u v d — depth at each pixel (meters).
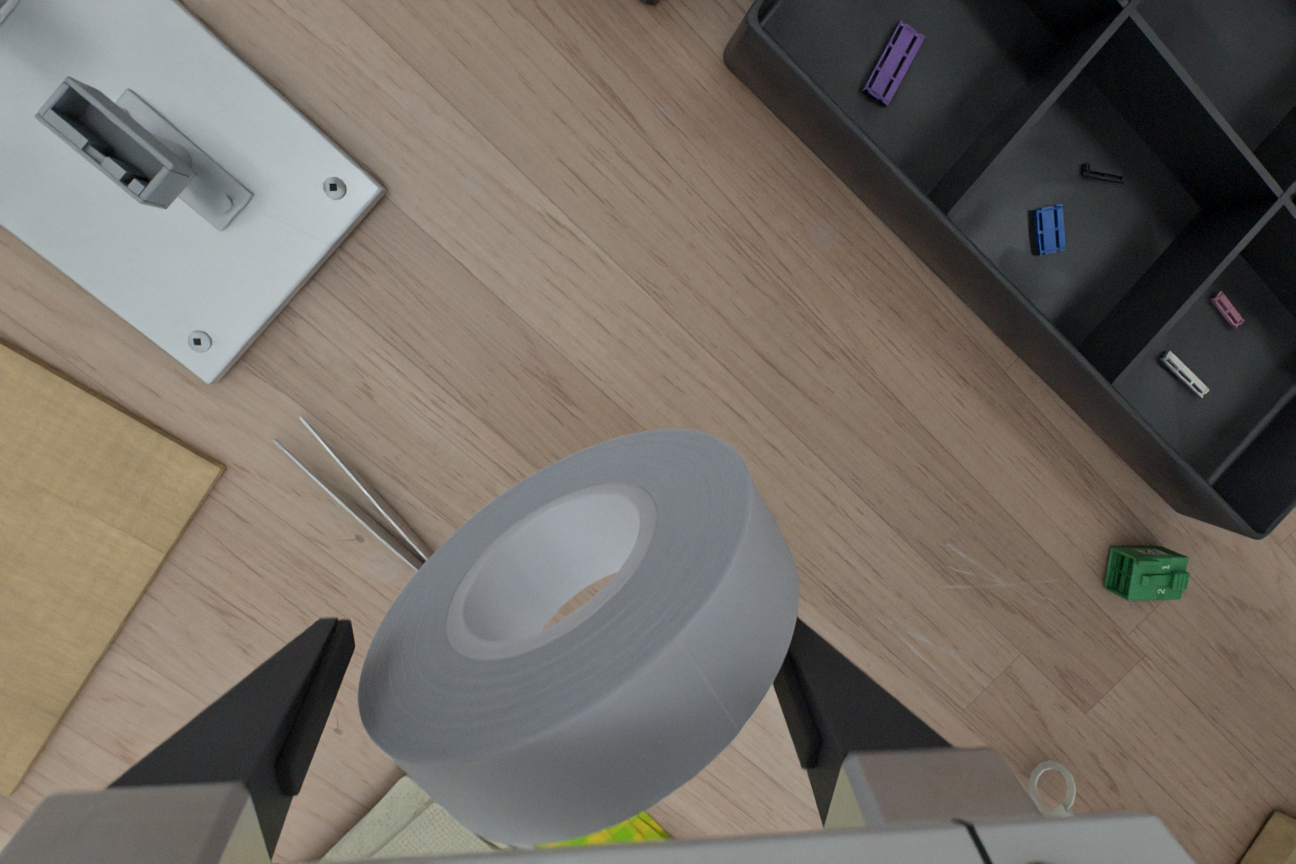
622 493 0.120
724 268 0.277
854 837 0.062
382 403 0.271
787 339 0.286
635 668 0.082
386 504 0.277
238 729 0.085
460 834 0.294
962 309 0.293
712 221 0.273
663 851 0.060
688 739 0.087
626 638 0.088
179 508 0.265
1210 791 0.360
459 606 0.114
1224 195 0.279
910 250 0.285
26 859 0.067
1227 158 0.263
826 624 0.314
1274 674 0.350
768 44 0.226
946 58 0.269
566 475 0.137
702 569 0.092
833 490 0.301
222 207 0.239
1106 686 0.339
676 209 0.270
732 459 0.112
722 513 0.100
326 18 0.243
